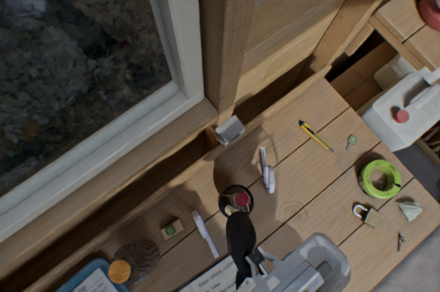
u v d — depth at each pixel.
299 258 0.406
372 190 0.832
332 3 0.704
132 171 0.544
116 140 0.518
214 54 0.398
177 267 0.802
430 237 1.711
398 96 1.048
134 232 0.821
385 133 1.056
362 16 0.733
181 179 0.794
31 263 0.869
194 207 0.843
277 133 0.905
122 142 0.517
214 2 0.301
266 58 0.725
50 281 0.762
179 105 0.537
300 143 0.899
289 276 0.344
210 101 0.589
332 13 0.772
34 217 0.508
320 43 0.930
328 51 0.922
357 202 0.860
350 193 0.866
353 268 0.814
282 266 0.408
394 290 1.634
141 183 0.948
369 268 0.815
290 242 0.827
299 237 0.831
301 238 0.830
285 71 0.970
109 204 0.900
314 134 0.899
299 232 0.834
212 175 0.867
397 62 1.220
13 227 0.484
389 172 0.857
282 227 0.836
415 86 1.059
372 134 0.913
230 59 0.398
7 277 0.823
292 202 0.854
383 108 1.034
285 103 0.883
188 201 0.847
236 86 0.517
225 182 0.863
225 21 0.309
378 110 1.037
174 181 0.790
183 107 0.546
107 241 0.813
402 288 1.638
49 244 0.826
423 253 1.687
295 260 0.406
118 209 1.048
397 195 0.868
